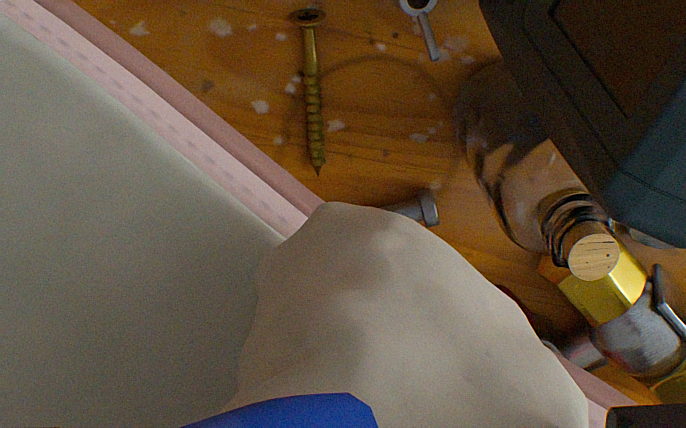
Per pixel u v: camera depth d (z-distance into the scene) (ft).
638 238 1.746
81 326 0.671
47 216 0.663
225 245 0.652
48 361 0.678
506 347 0.552
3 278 0.673
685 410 0.526
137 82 0.683
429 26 1.559
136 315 0.666
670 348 1.724
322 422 0.351
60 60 0.652
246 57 1.590
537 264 1.772
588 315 1.706
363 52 1.607
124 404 0.676
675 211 1.154
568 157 1.261
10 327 0.678
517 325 0.593
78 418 0.681
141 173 0.652
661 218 1.157
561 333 1.802
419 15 1.564
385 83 1.629
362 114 1.642
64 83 0.650
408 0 1.581
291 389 0.488
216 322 0.660
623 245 1.697
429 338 0.528
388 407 0.493
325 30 1.588
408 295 0.538
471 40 1.620
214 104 1.610
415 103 1.646
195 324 0.661
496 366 0.538
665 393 1.770
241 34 1.576
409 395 0.503
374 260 0.553
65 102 0.652
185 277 0.658
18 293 0.674
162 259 0.658
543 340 1.762
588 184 1.211
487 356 0.538
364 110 1.640
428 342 0.526
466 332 0.540
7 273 0.672
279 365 0.513
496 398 0.529
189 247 0.655
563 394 0.566
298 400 0.353
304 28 1.555
